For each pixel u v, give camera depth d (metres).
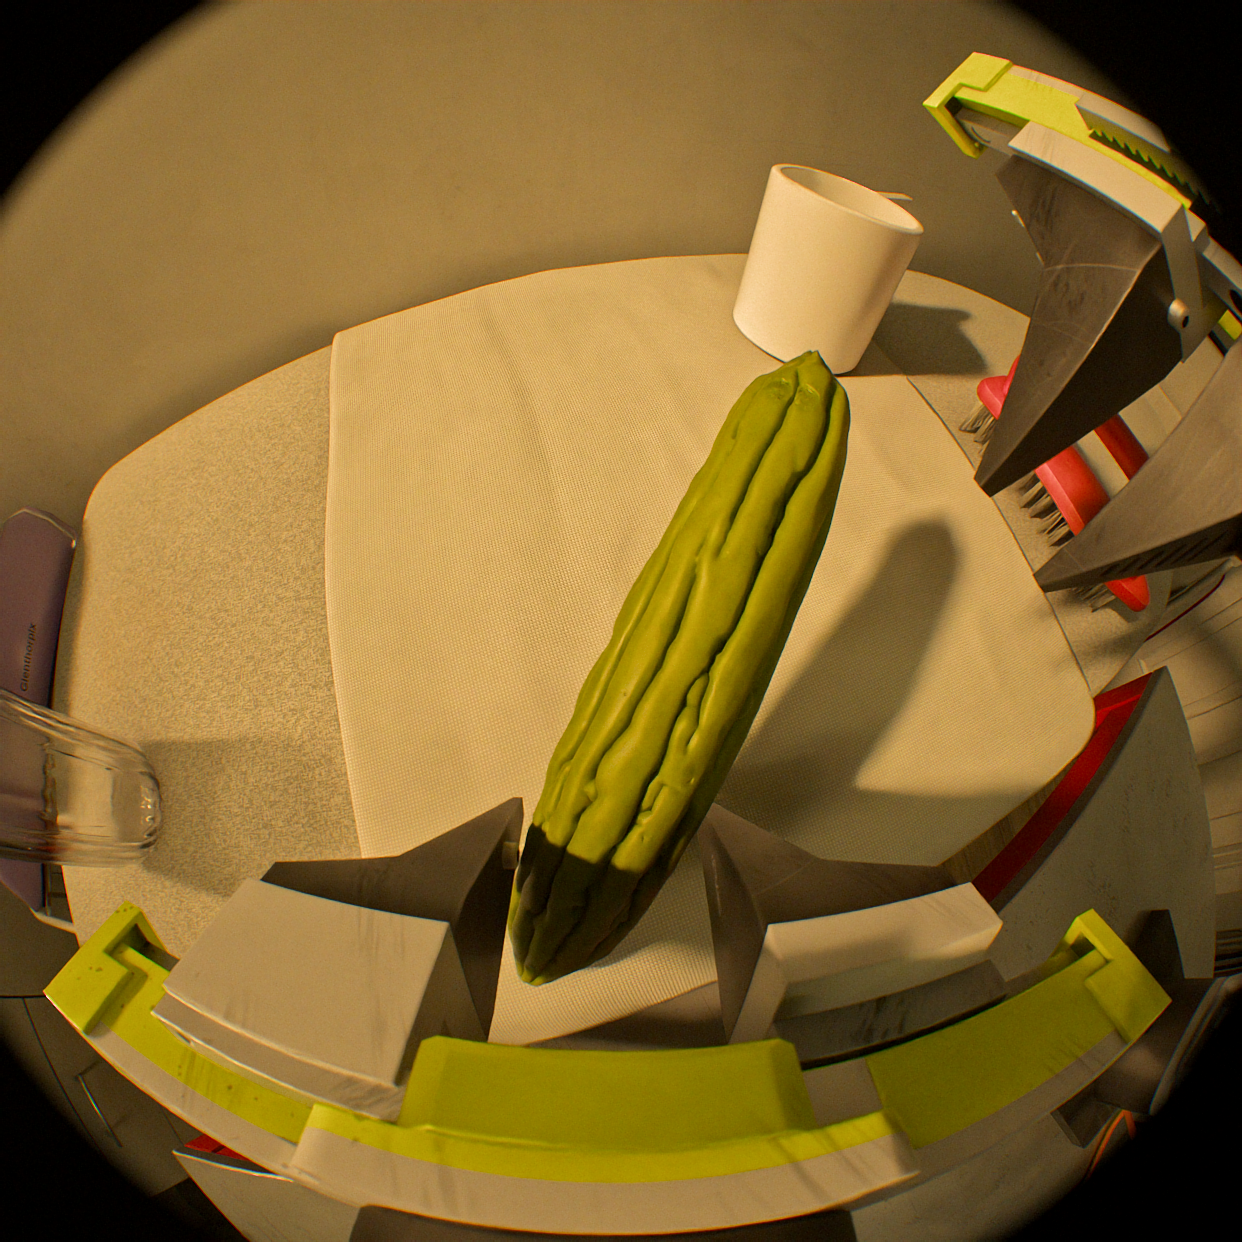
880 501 0.208
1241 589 0.426
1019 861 0.176
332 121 0.139
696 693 0.091
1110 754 0.181
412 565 0.193
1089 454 0.240
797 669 0.177
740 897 0.074
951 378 0.253
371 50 0.105
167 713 0.166
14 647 0.145
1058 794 0.202
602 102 0.182
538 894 0.100
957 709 0.170
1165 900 0.126
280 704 0.170
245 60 0.069
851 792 0.159
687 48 0.147
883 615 0.186
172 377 0.233
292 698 0.171
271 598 0.188
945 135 0.196
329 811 0.155
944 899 0.056
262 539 0.200
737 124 0.207
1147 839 0.147
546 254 0.285
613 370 0.237
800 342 0.222
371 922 0.056
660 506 0.204
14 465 0.174
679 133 0.212
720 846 0.092
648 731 0.090
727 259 0.290
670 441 0.218
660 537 0.198
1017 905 0.148
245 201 0.158
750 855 0.084
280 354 0.271
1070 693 0.168
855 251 0.164
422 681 0.175
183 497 0.213
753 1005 0.059
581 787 0.095
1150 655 0.792
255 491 0.212
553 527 0.200
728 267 0.287
